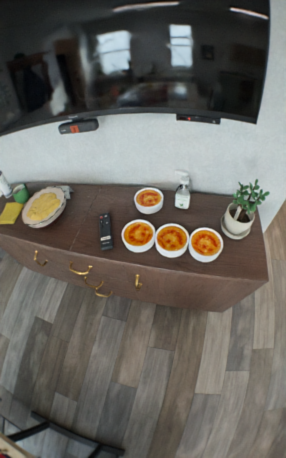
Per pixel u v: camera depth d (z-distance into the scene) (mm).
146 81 414
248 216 630
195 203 760
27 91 458
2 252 1567
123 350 1026
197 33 268
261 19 171
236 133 555
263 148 564
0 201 927
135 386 873
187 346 1010
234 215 633
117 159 780
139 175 832
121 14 245
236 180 722
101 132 677
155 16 245
